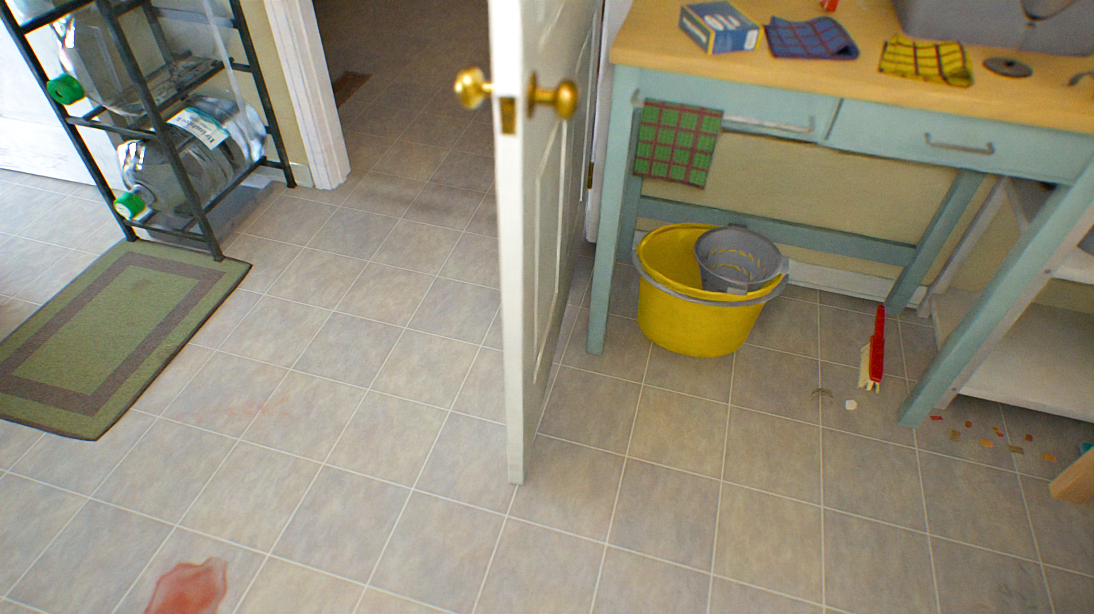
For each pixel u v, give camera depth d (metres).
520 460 1.392
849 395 1.684
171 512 1.415
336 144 2.203
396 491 1.463
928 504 1.470
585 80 1.483
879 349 1.717
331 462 1.511
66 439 1.538
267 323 1.816
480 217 2.179
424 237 2.098
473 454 1.535
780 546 1.392
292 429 1.572
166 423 1.576
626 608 1.294
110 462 1.498
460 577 1.330
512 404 1.249
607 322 1.849
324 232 2.104
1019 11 1.119
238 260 1.992
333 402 1.631
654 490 1.479
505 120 0.808
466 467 1.510
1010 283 1.261
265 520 1.407
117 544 1.362
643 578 1.337
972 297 1.812
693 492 1.478
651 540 1.395
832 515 1.446
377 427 1.582
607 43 1.629
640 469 1.517
